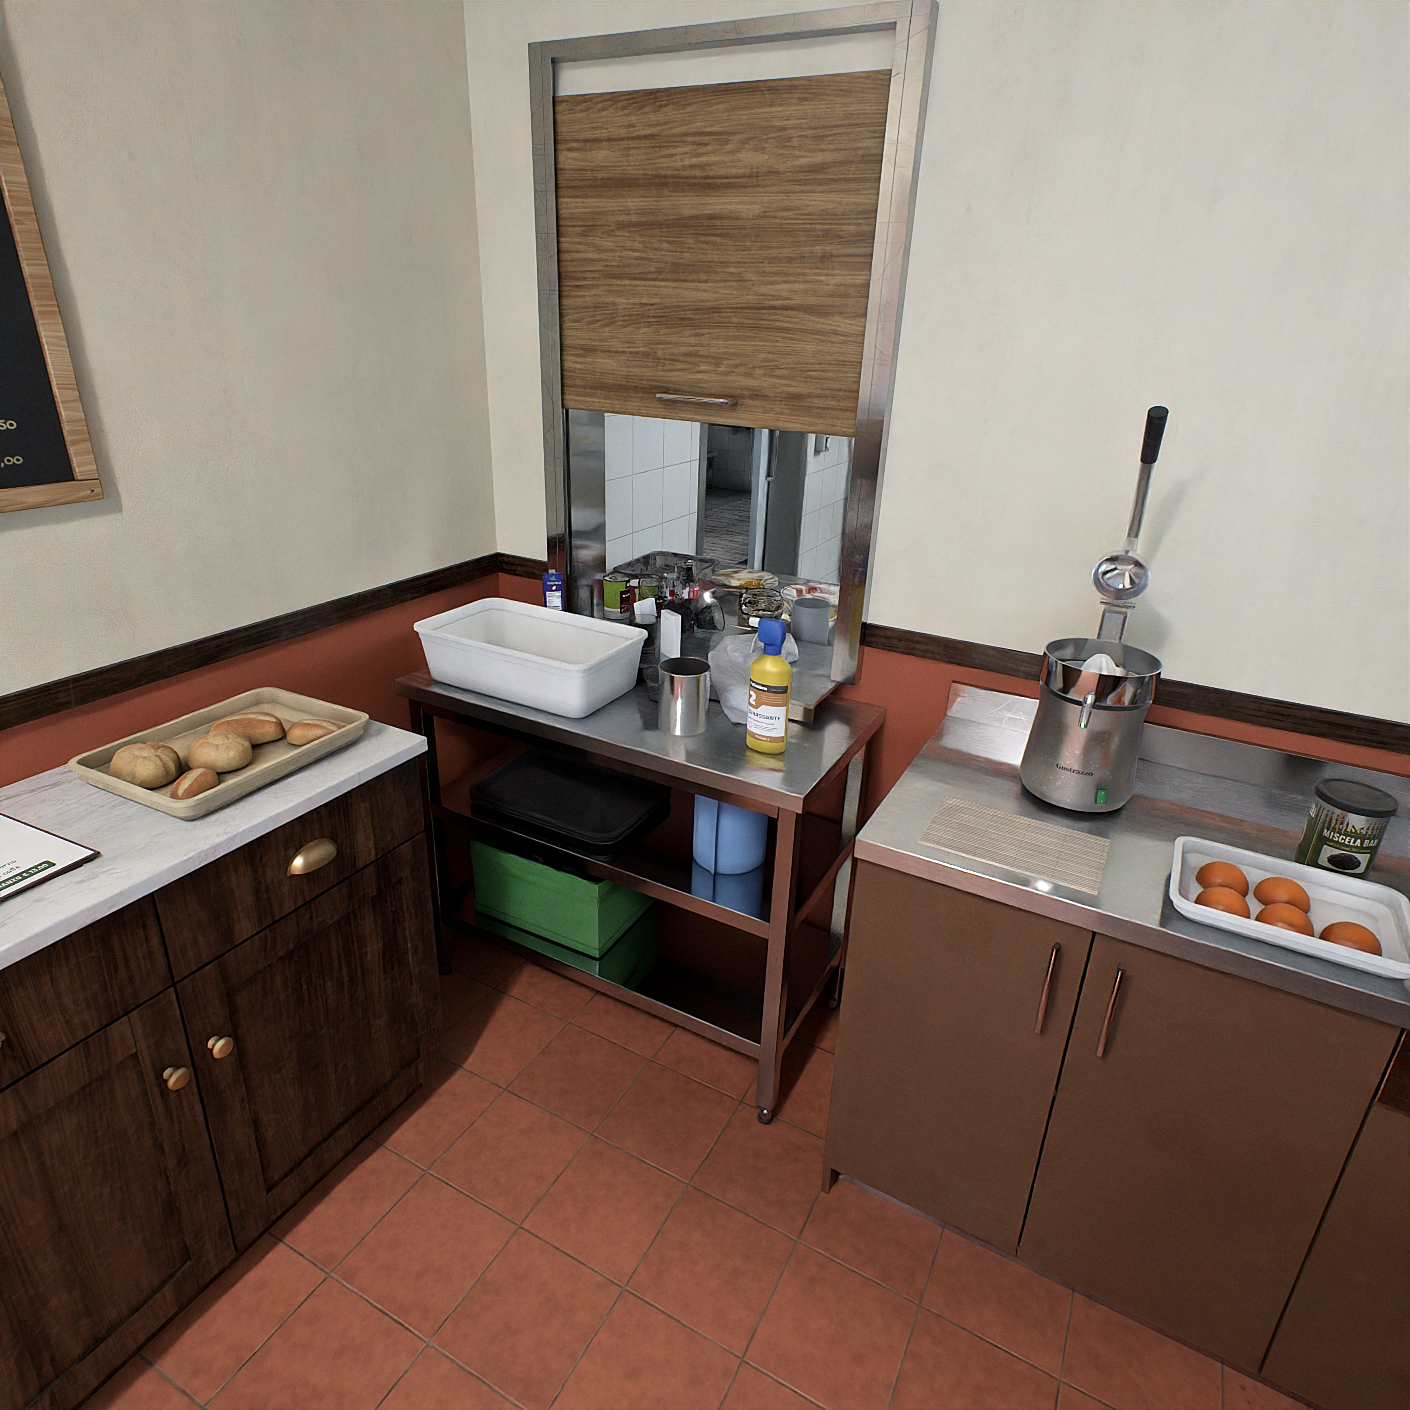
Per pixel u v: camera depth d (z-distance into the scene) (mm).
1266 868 1447
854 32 1673
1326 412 1534
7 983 1197
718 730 1943
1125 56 1507
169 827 1440
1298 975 1256
